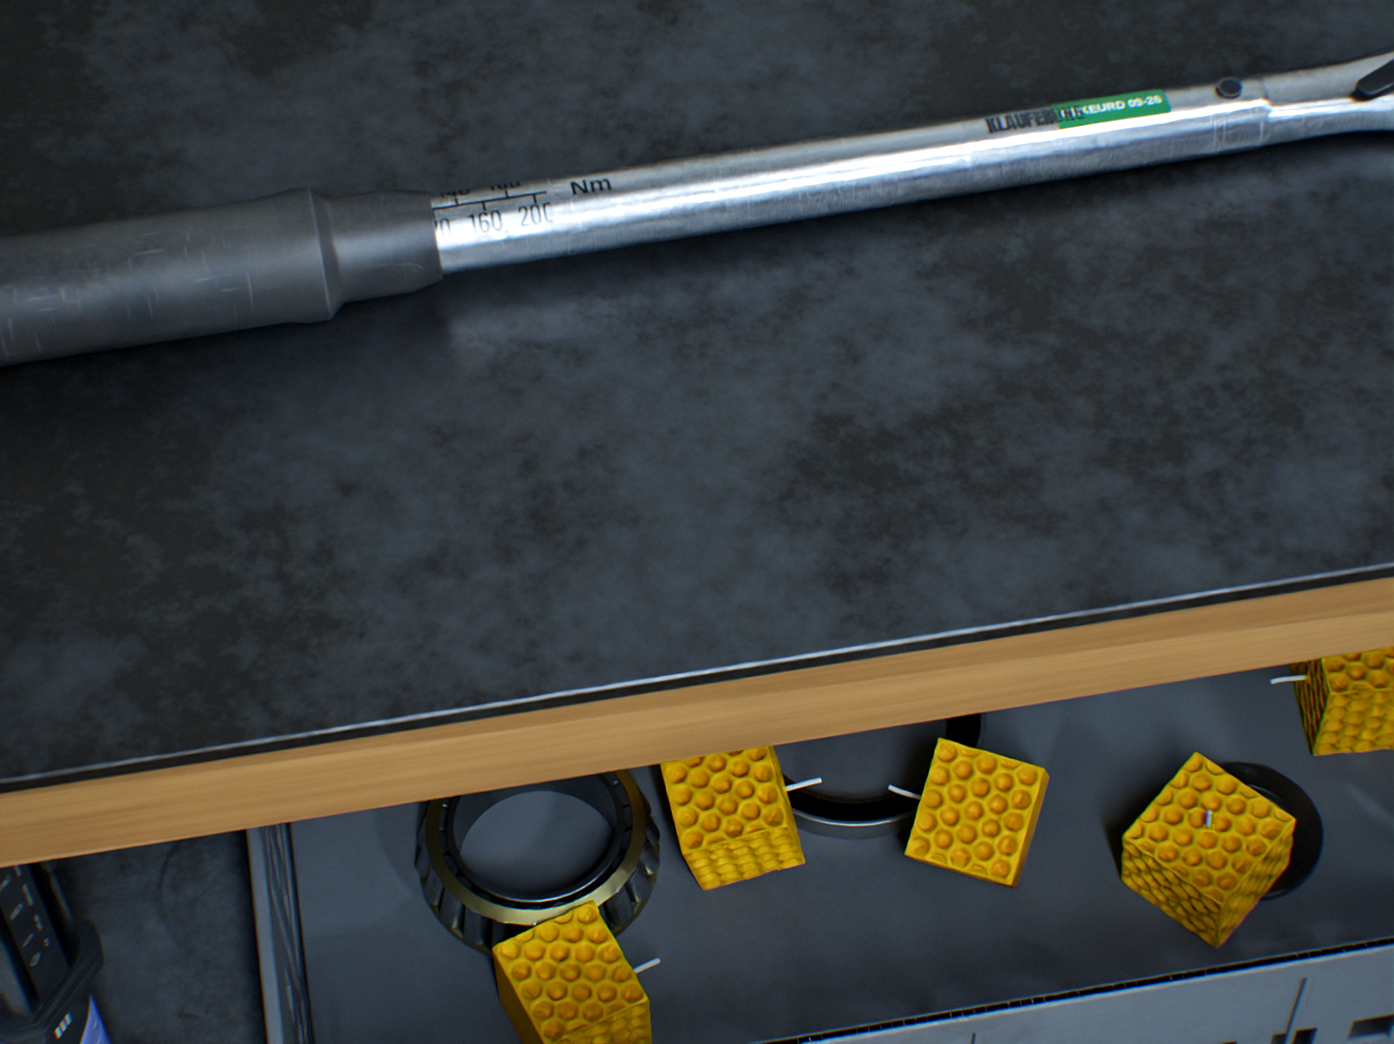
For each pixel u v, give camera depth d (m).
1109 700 1.540
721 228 0.778
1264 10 0.838
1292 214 0.792
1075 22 0.836
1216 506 0.736
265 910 1.297
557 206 0.766
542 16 0.841
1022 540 0.730
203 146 0.813
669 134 0.813
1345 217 0.791
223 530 0.736
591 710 0.721
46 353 0.753
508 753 0.730
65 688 0.709
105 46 0.837
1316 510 0.734
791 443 0.749
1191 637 0.742
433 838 1.457
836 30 0.836
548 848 1.493
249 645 0.716
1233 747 1.522
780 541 0.731
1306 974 1.282
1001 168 0.783
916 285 0.780
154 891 1.496
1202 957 1.451
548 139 0.813
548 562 0.729
